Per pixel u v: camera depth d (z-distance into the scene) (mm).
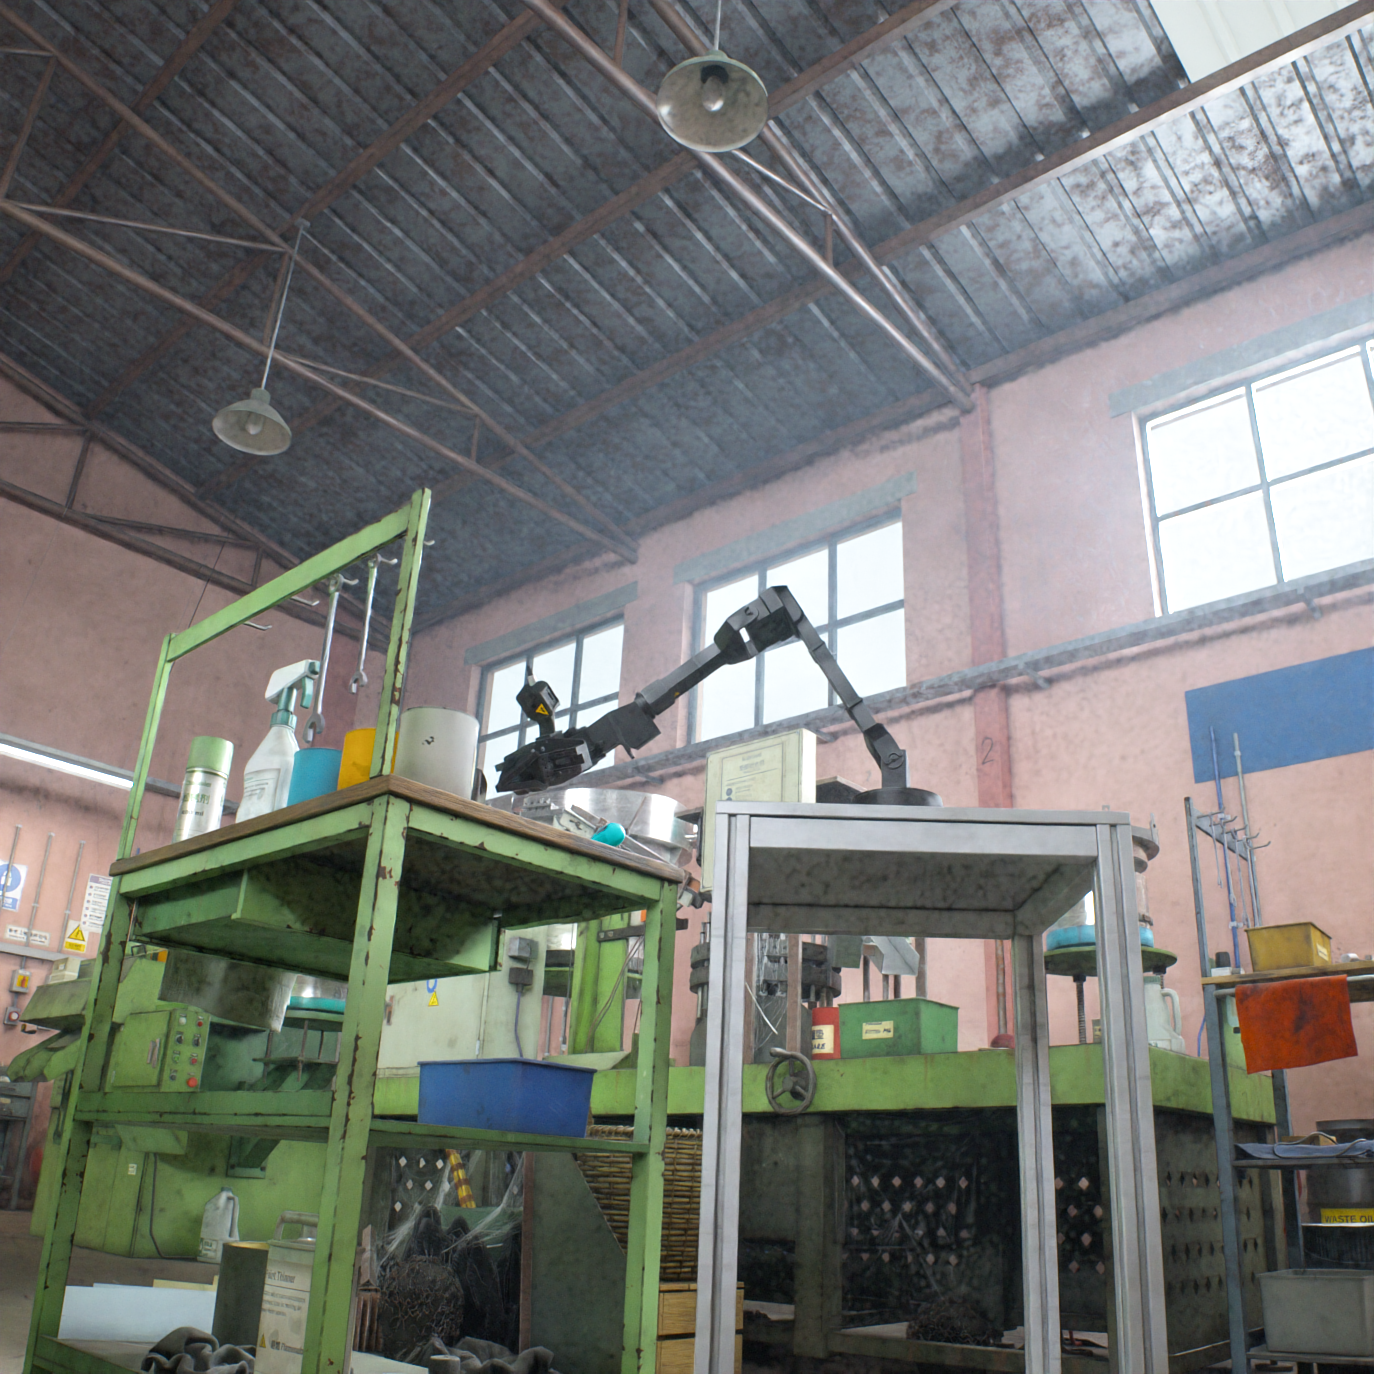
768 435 7938
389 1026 4029
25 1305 2914
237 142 6601
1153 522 6266
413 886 1667
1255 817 5353
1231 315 6210
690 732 8106
